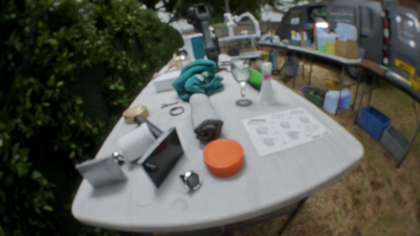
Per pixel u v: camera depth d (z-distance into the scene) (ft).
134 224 0.632
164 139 0.903
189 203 0.742
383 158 2.355
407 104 3.471
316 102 5.693
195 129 1.087
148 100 2.345
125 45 3.899
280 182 0.749
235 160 0.847
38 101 0.931
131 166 1.057
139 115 1.572
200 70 1.959
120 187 0.874
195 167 0.975
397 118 3.210
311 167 0.770
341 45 3.342
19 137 0.584
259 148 1.018
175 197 0.786
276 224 2.326
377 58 4.674
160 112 1.835
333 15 7.061
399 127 2.775
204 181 0.864
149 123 1.441
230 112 1.531
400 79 1.562
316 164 0.776
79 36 1.482
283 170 0.815
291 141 1.005
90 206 0.709
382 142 2.683
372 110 3.608
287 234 2.071
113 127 2.788
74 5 1.248
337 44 3.510
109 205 0.735
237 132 1.227
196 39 3.287
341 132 0.935
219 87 2.075
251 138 1.127
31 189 0.587
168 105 1.969
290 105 1.448
